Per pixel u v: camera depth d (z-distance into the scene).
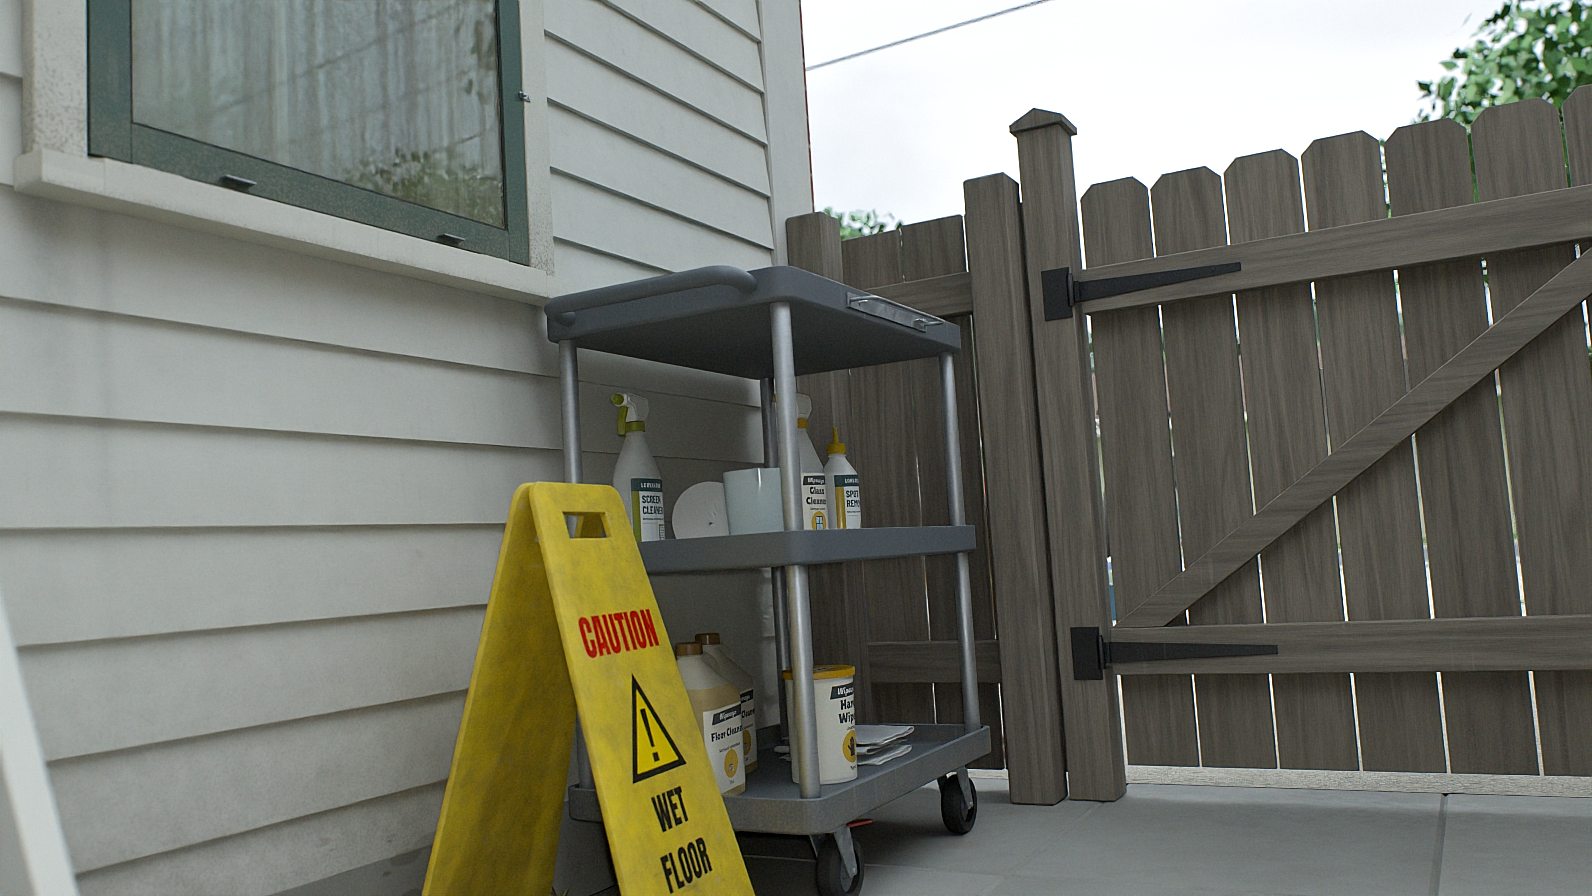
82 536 1.268
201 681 1.364
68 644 1.245
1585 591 2.009
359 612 1.559
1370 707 2.157
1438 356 2.131
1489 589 2.076
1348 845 1.899
